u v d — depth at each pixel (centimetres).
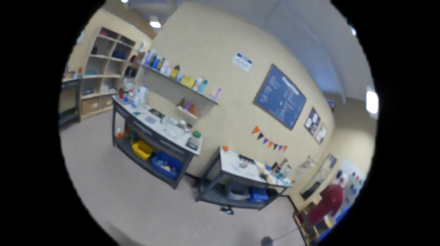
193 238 54.4
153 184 104.2
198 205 111.8
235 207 132.7
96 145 68.1
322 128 146.0
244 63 117.0
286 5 71.0
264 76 121.5
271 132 141.7
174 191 115.3
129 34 113.9
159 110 129.0
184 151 98.9
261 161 154.7
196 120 133.9
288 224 91.3
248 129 139.0
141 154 107.2
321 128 145.8
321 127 145.1
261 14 141.3
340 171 73.3
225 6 162.0
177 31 101.7
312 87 124.5
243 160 131.0
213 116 133.2
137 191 76.5
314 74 205.1
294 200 169.3
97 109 101.6
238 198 125.2
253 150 148.1
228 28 103.6
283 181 114.4
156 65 102.8
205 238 59.5
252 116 134.6
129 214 39.1
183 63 115.1
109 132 110.9
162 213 71.4
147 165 109.7
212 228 79.4
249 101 129.5
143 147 127.2
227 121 135.3
